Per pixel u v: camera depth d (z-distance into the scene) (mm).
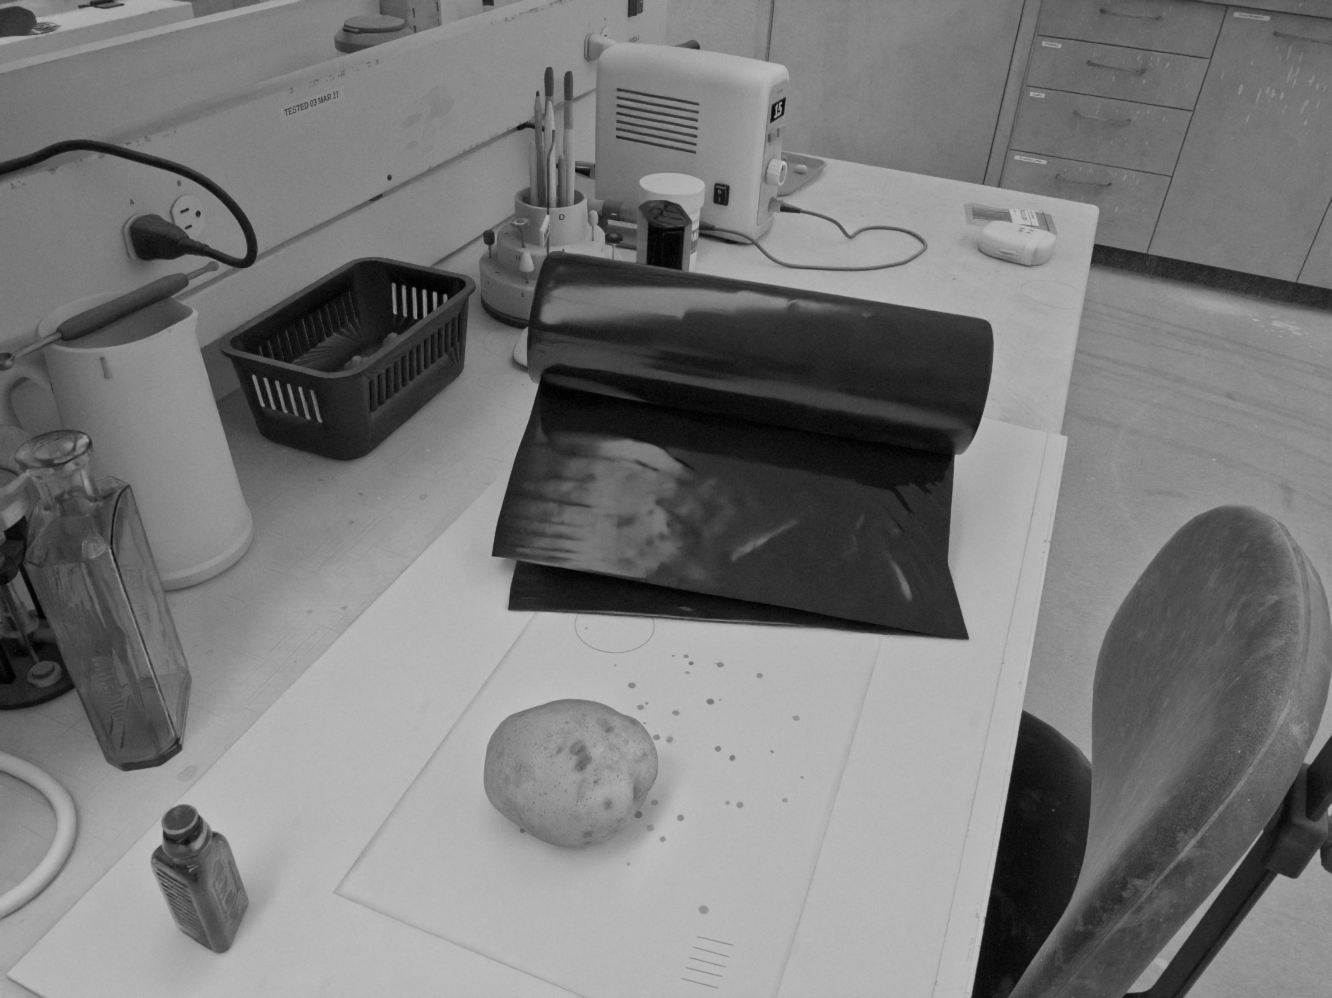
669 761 564
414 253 1062
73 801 529
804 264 1163
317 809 527
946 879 510
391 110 944
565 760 481
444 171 1072
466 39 1024
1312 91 2843
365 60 902
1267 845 699
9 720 571
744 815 536
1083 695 1782
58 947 458
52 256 657
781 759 568
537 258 969
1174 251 3215
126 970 451
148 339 585
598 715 501
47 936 462
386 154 955
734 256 1173
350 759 555
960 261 1193
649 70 1132
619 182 1222
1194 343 2967
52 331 605
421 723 578
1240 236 3116
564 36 1208
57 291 668
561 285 662
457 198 1110
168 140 719
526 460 703
